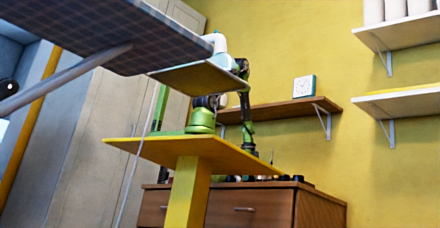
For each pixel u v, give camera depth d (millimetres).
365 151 2227
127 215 2563
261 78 2876
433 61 2238
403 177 2059
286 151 2502
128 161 2652
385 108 2119
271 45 2963
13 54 5302
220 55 1330
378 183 2114
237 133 2778
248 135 2156
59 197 2291
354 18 2660
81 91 2597
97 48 1201
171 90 3039
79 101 2558
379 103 2075
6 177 2560
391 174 2098
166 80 1378
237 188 2073
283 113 2537
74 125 2469
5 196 2533
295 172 2406
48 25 1119
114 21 1058
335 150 2327
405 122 2176
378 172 2139
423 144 2076
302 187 1899
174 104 3030
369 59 2465
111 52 1083
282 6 3077
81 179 2404
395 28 2207
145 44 1144
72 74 990
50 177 2368
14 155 2621
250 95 2863
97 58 1051
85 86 2597
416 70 2270
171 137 1584
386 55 2413
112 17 1042
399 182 2059
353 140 2293
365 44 2380
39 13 1070
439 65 2210
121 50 1106
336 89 2500
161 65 1246
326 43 2696
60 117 2599
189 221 1631
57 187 2296
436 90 1890
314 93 2401
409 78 2272
